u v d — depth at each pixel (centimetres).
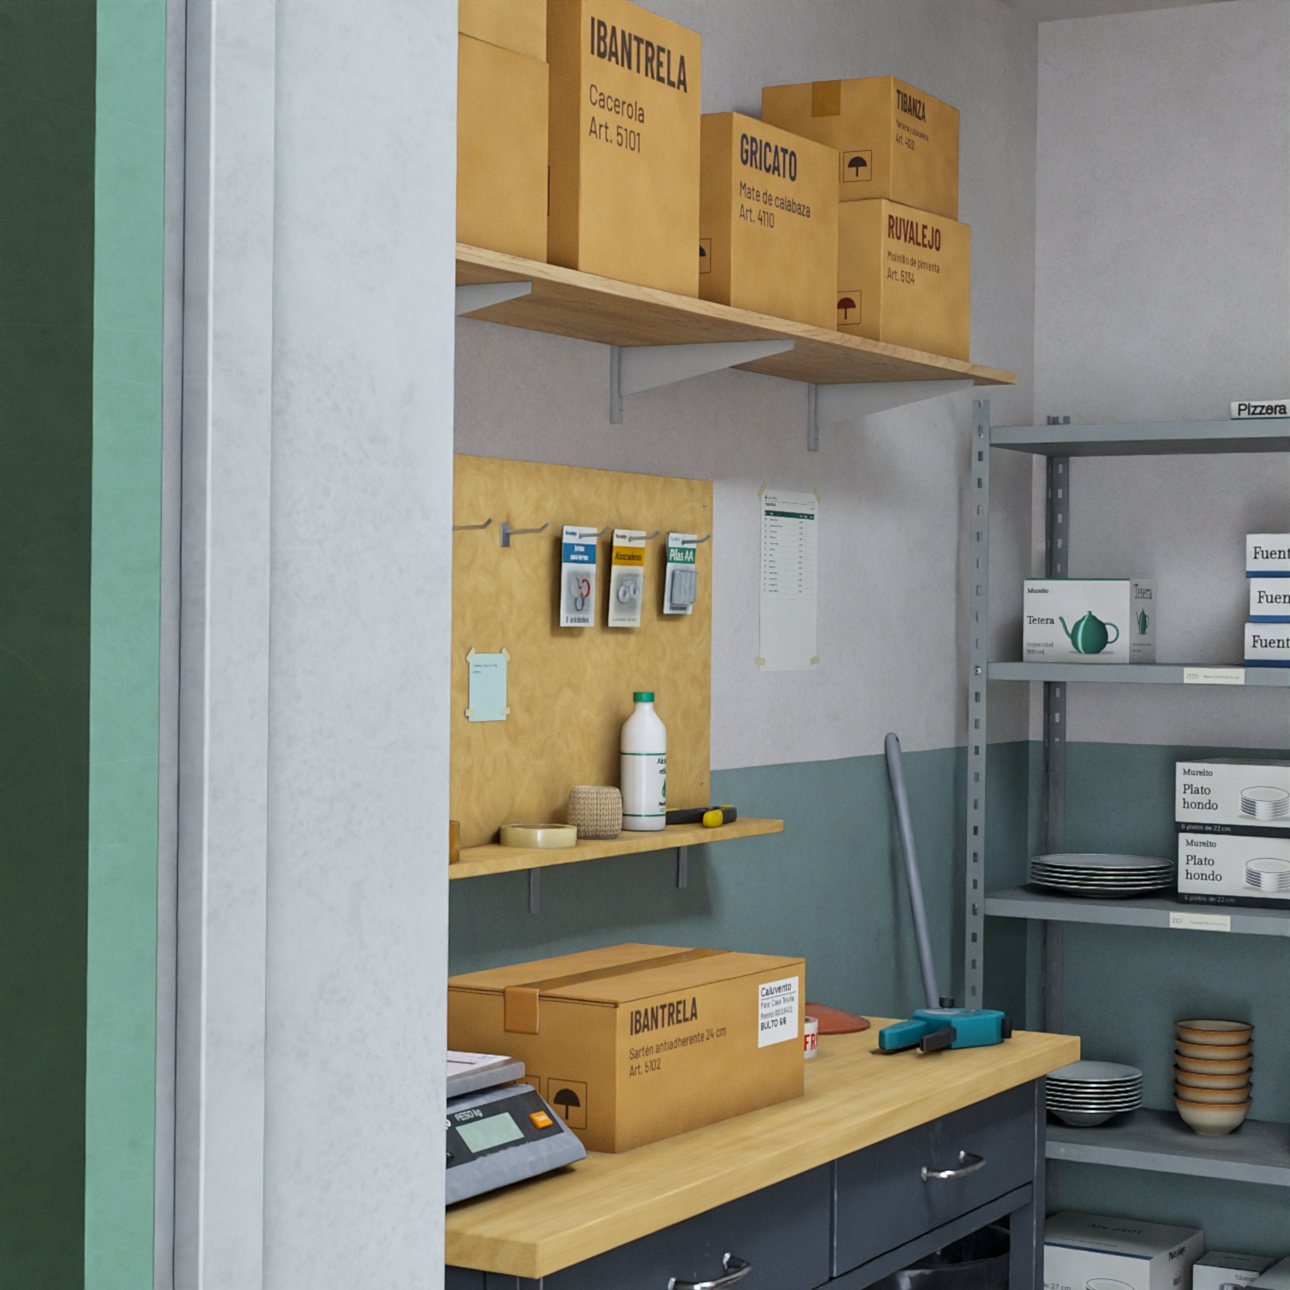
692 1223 288.8
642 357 381.0
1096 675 477.7
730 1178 287.7
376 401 91.2
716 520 412.4
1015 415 521.5
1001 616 516.6
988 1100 363.3
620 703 383.5
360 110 90.1
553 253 315.8
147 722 73.4
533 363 364.8
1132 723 519.6
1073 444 486.9
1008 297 517.4
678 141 336.5
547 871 369.9
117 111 72.0
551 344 368.8
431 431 94.1
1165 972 516.3
